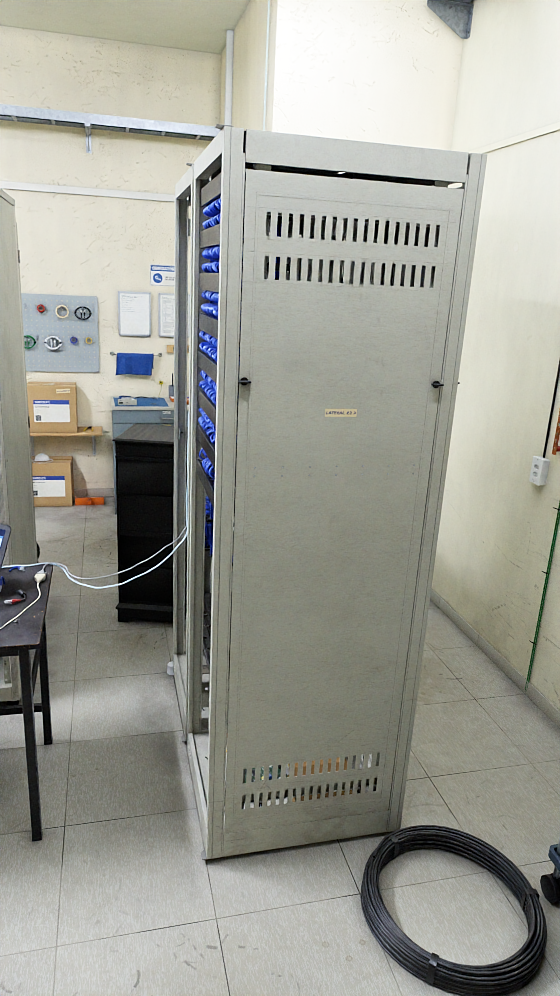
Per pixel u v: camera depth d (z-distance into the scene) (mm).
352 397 1831
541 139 3019
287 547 1922
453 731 2931
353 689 2127
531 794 2585
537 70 3034
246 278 1671
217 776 2105
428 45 3609
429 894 2135
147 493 3487
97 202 5078
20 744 2711
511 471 3309
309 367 1777
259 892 2111
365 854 2273
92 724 2854
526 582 3213
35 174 4929
